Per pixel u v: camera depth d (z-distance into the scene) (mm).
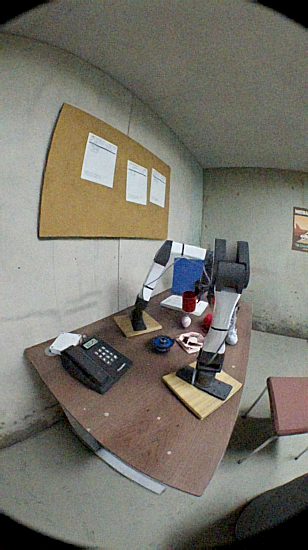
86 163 677
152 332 807
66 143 554
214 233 2286
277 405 461
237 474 319
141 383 469
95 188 762
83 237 797
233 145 1396
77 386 414
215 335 400
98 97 603
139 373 517
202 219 2359
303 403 397
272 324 1899
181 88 711
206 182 2226
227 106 809
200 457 199
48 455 394
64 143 546
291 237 1650
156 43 300
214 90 665
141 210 1106
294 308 1695
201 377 422
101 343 591
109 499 211
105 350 560
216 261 368
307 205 1431
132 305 1141
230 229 2143
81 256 805
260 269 1963
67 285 755
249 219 1964
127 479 368
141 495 263
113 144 780
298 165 1269
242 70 387
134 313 842
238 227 2072
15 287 529
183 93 765
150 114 1012
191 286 1353
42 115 418
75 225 712
